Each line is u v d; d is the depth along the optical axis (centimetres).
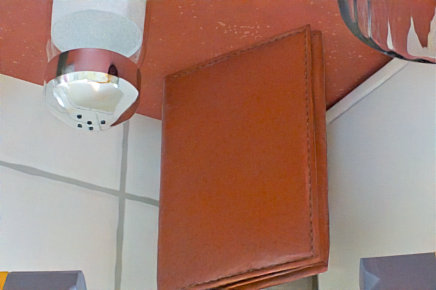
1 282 13.2
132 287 47.2
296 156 42.4
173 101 47.8
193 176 44.9
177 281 43.1
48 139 48.4
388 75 46.7
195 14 44.7
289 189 41.8
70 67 34.7
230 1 43.9
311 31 45.7
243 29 45.6
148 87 49.7
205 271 42.4
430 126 43.0
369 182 45.8
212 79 46.8
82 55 34.9
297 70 44.4
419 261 13.1
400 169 44.0
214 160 44.6
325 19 45.0
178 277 43.1
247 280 41.9
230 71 46.4
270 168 42.8
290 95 44.0
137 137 51.1
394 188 44.1
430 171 42.2
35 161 47.5
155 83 49.4
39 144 48.1
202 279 42.4
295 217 41.1
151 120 52.0
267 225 41.6
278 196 41.9
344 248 46.2
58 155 48.3
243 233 42.0
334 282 46.1
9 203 45.9
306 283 52.5
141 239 48.6
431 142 42.6
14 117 48.0
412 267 13.0
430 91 43.6
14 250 45.0
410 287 12.6
